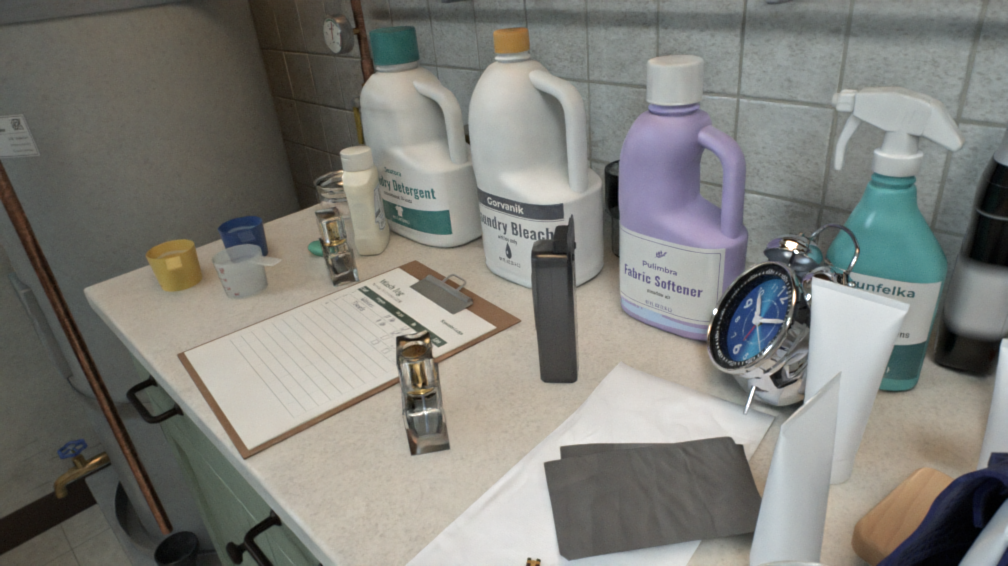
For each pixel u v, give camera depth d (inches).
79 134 39.55
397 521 19.42
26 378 62.38
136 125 40.67
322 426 23.62
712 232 24.42
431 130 35.14
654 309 26.82
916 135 19.25
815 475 13.81
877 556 15.77
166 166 42.47
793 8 26.19
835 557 17.06
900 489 17.17
